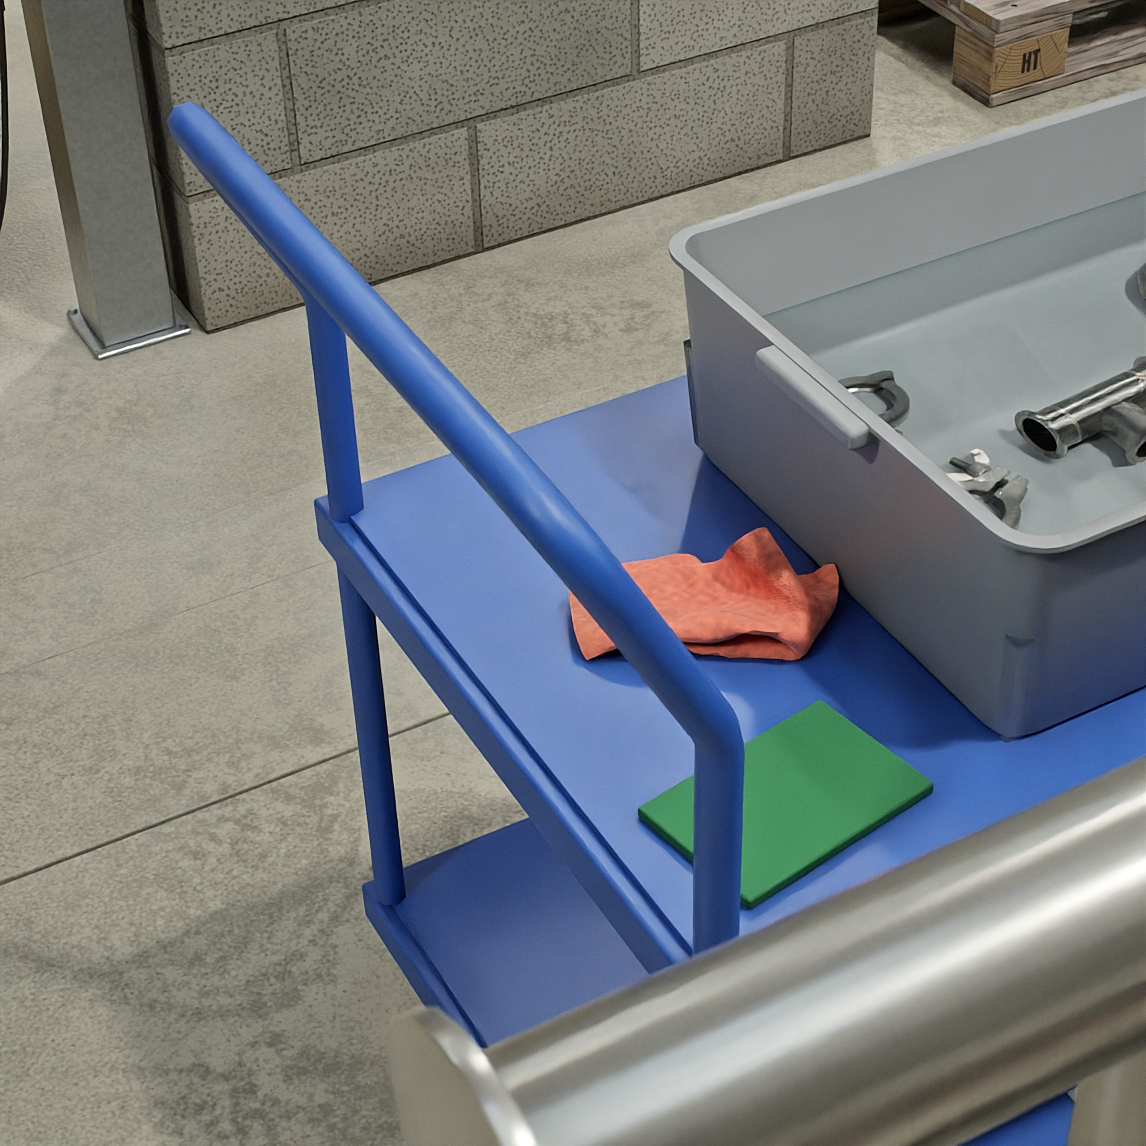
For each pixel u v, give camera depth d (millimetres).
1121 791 636
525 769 1379
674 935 1268
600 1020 578
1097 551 1286
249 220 1230
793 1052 570
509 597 1500
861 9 3155
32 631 2459
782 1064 568
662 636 1050
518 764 1384
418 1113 594
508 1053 572
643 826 1329
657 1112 556
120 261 2832
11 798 2253
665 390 1688
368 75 2825
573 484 1598
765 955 591
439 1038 552
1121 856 615
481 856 1867
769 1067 567
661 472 1606
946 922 597
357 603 1627
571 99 2998
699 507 1573
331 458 1546
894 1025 578
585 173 3078
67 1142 1918
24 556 2564
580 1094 556
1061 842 619
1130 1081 687
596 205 3118
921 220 1629
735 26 3064
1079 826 624
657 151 3118
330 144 2853
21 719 2346
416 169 2938
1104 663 1366
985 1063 587
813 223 1581
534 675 1438
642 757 1375
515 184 3030
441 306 2961
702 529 1553
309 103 2806
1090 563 1290
